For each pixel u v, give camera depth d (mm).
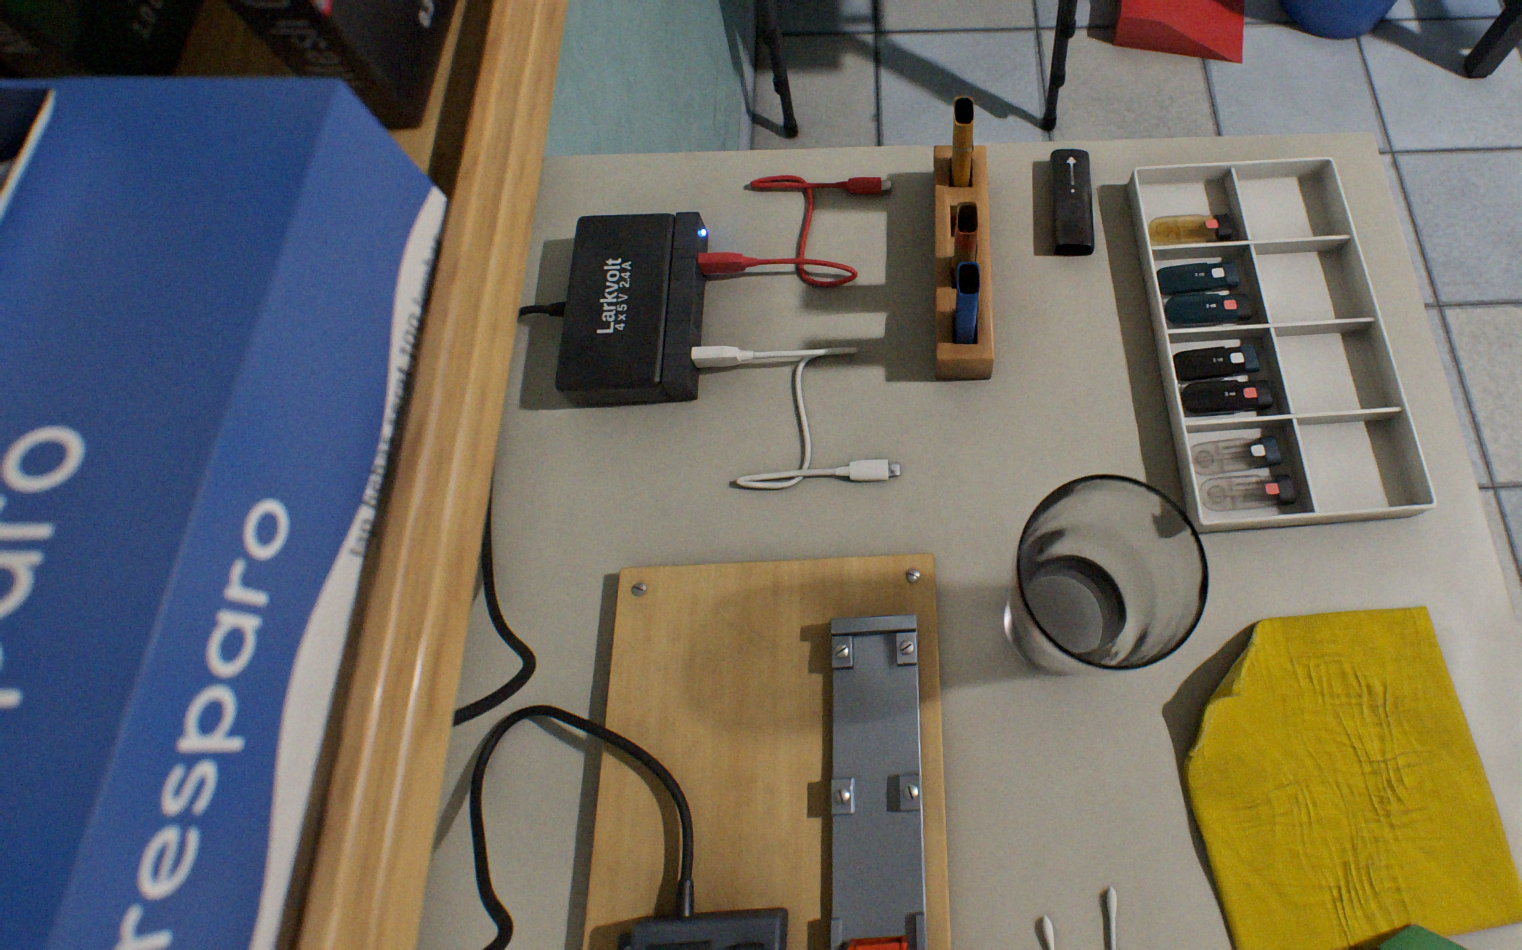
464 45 238
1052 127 1566
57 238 155
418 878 172
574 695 469
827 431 531
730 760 447
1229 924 431
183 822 134
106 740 124
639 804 439
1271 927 431
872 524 509
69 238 155
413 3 222
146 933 128
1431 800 453
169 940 132
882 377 545
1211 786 454
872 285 571
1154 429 535
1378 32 1686
